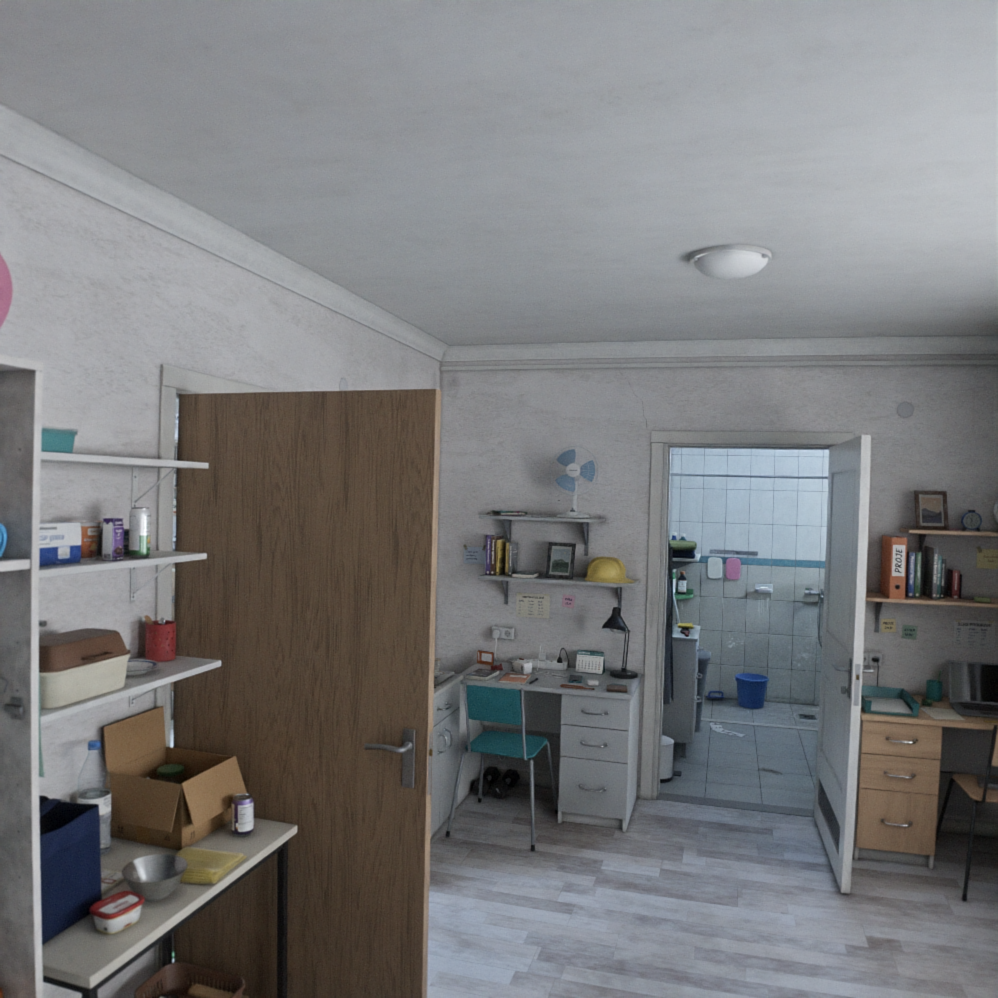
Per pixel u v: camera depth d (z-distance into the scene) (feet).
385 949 8.042
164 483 8.568
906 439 14.323
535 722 16.018
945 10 4.635
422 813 7.903
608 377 15.810
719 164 7.078
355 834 8.135
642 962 10.011
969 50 5.045
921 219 8.221
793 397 14.859
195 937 8.772
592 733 14.138
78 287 7.356
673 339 15.150
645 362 15.609
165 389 8.532
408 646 7.937
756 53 5.239
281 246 9.892
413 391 7.903
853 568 12.022
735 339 14.872
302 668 8.310
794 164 7.005
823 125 6.232
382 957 8.053
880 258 9.627
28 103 6.127
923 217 8.159
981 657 13.997
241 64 5.555
